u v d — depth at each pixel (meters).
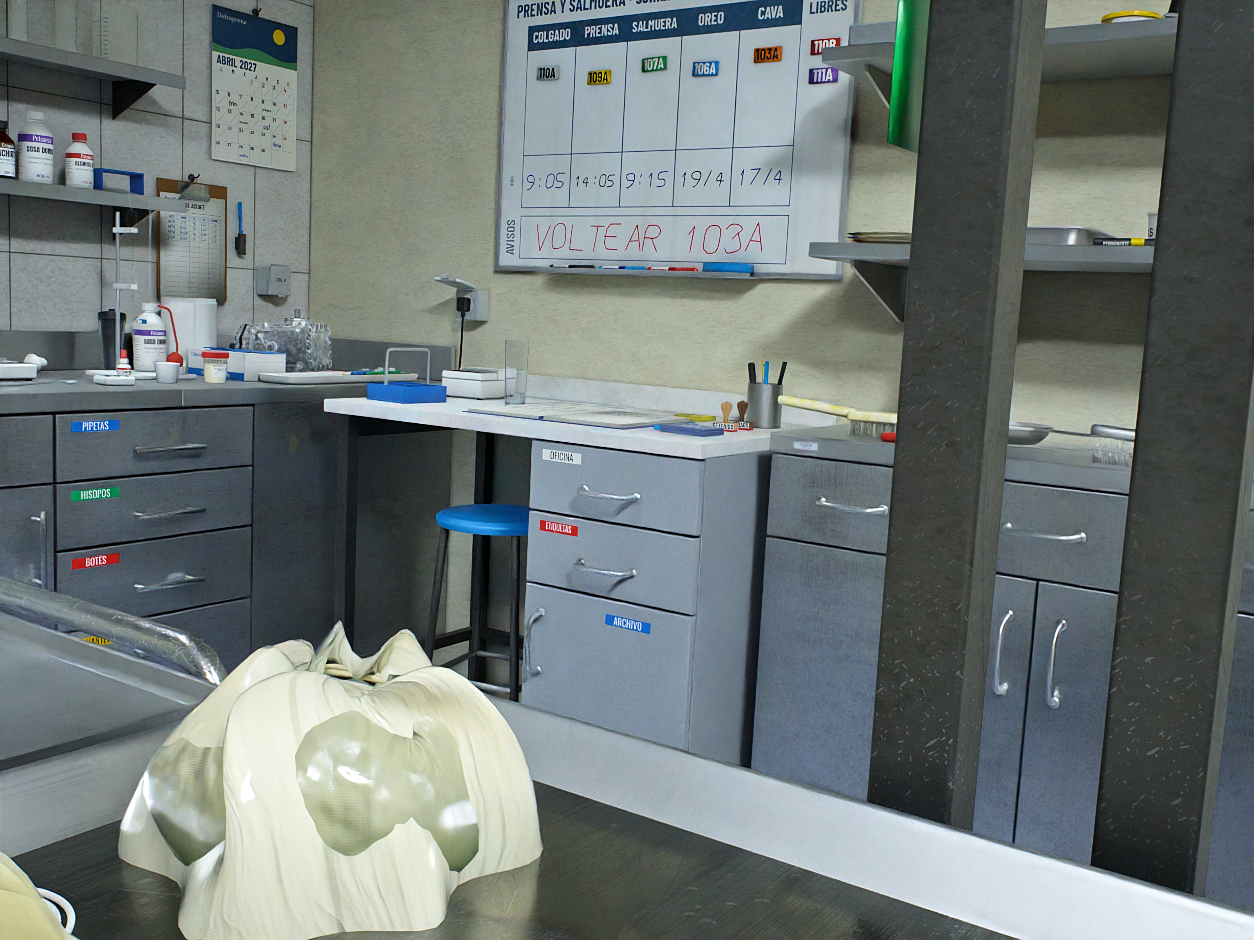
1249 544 1.963
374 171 3.596
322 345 3.425
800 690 2.443
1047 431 2.309
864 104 2.723
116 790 0.665
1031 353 2.556
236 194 3.534
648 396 3.089
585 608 2.519
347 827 0.552
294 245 3.727
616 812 0.697
